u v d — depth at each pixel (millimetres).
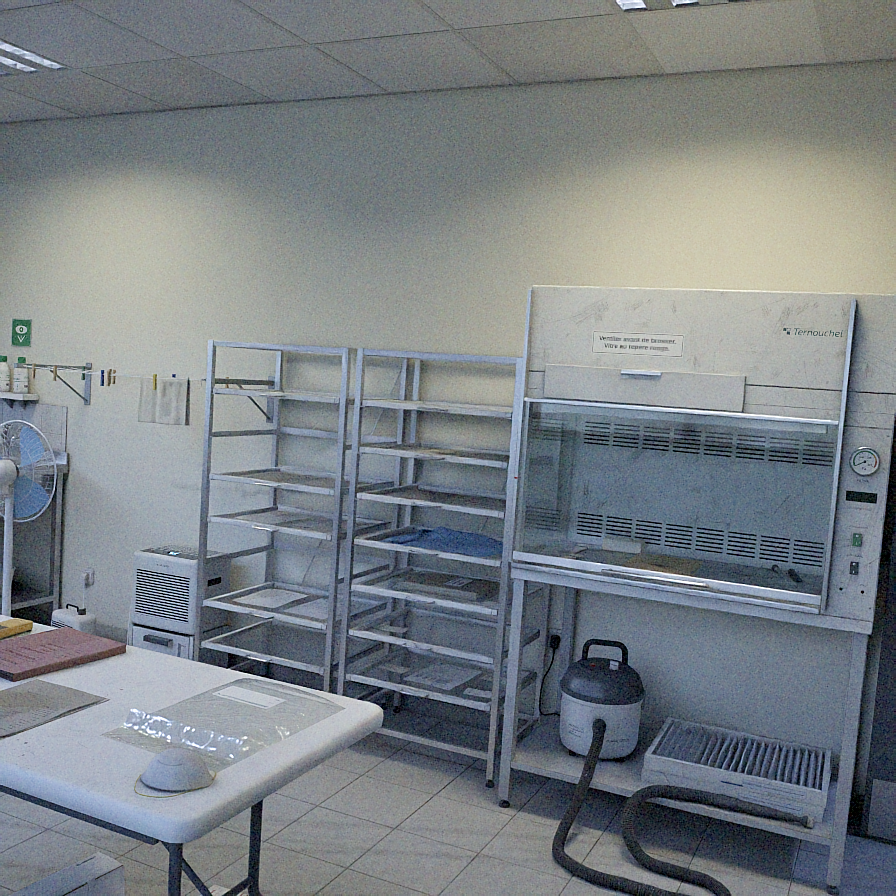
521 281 3948
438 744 3610
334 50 3641
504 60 3623
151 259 4773
